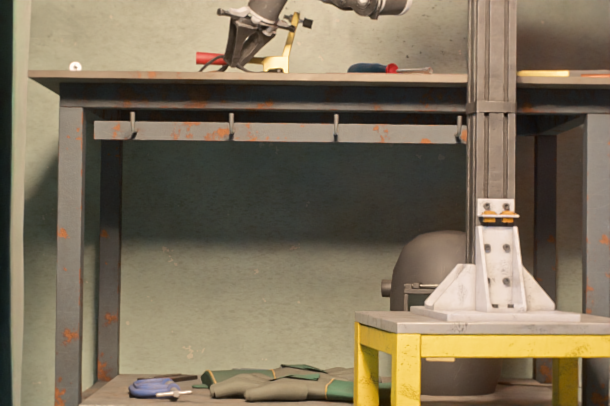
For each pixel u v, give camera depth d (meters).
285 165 3.188
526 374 3.180
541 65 3.196
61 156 2.546
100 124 2.539
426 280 2.742
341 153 3.189
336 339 3.180
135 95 2.549
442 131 2.542
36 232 3.181
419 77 2.472
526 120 3.093
